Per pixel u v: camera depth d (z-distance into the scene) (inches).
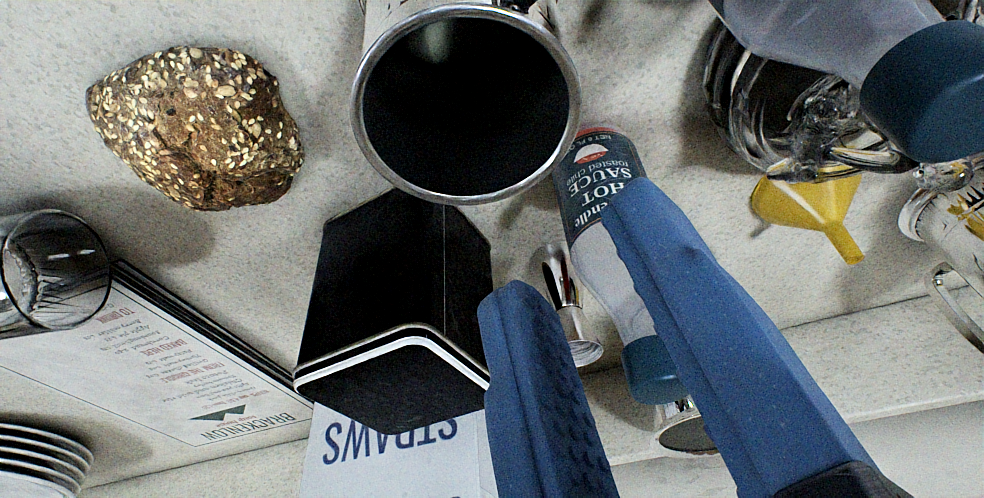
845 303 19.93
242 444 27.81
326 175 13.92
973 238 14.15
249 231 15.41
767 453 2.29
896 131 5.20
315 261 16.59
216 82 10.67
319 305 12.99
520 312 4.07
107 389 20.83
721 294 2.79
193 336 18.17
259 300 18.04
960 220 14.47
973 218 14.18
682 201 15.30
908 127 5.03
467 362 11.91
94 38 10.82
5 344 18.02
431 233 12.83
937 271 16.80
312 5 10.52
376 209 14.11
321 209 14.86
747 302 2.84
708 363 2.66
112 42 10.91
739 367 2.54
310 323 12.76
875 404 18.26
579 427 3.63
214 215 14.85
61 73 11.37
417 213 13.07
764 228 16.39
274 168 12.54
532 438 3.32
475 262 14.64
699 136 13.51
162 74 10.55
